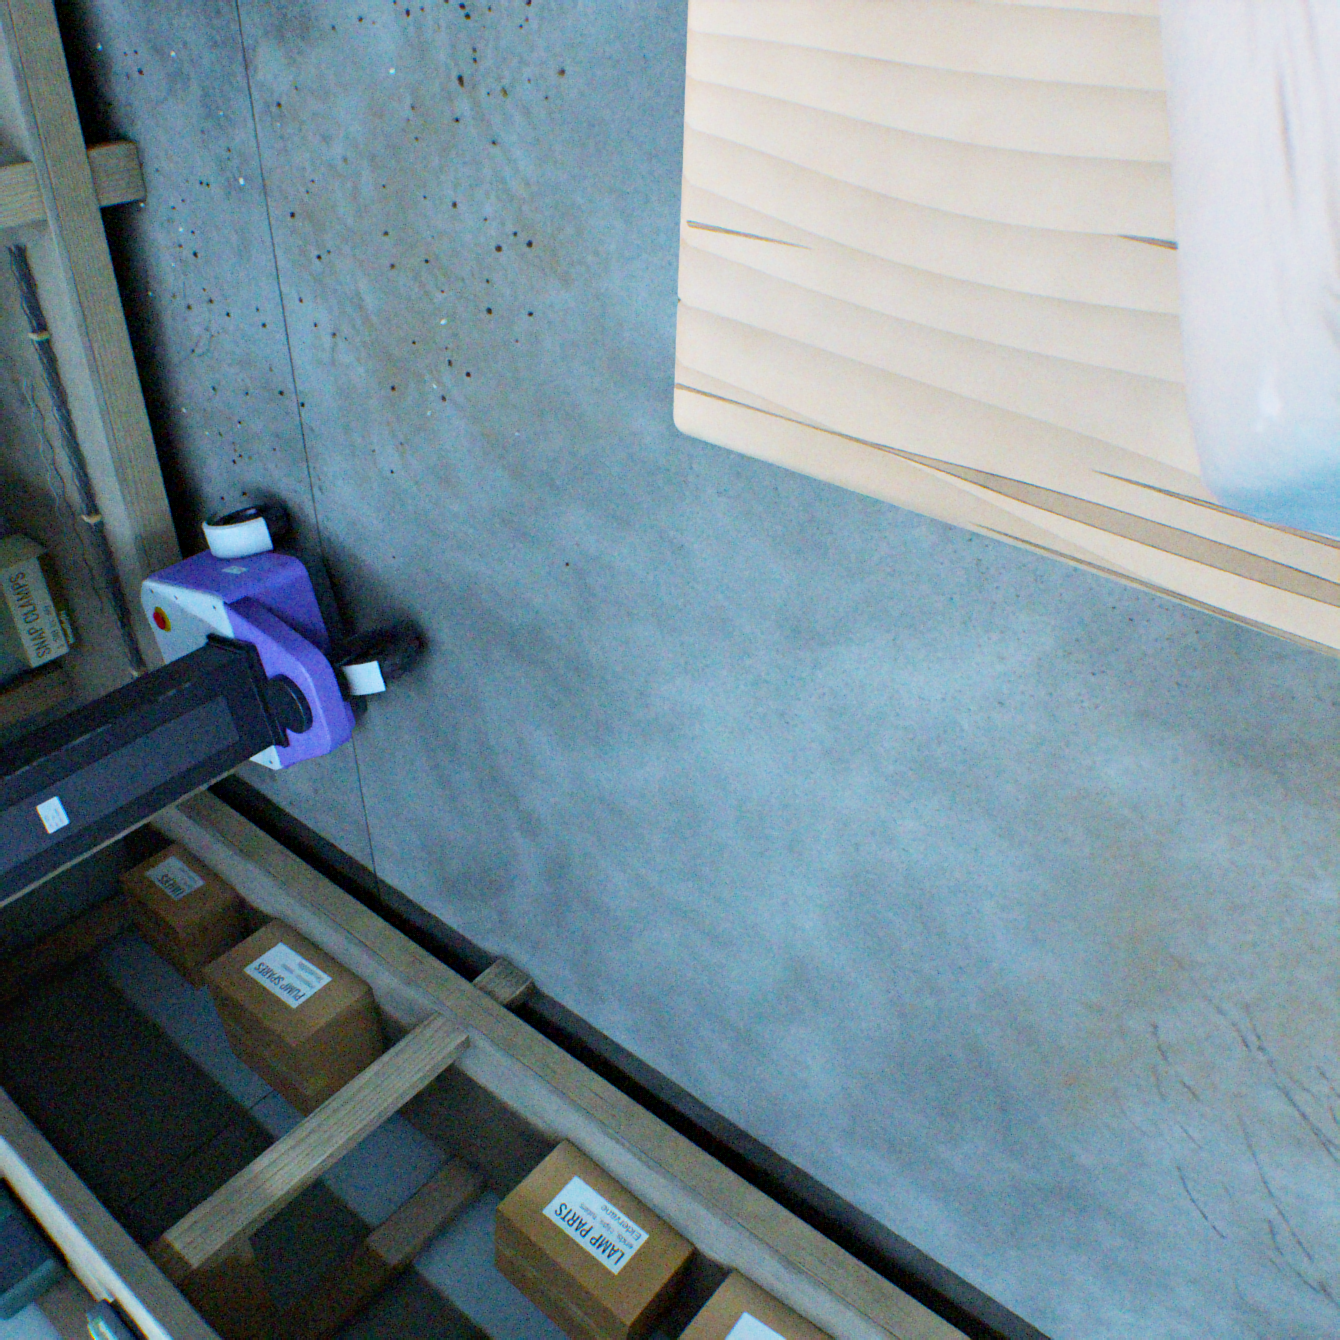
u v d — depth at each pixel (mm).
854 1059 1699
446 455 1663
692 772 1634
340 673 1821
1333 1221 1256
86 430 2008
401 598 1919
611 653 1628
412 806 2241
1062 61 152
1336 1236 1263
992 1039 1486
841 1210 1916
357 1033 2364
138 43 1683
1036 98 157
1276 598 167
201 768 1779
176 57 1640
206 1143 2584
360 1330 2246
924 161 171
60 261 1788
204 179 1734
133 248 1961
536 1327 2254
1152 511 174
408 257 1519
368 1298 2257
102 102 1817
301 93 1504
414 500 1766
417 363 1609
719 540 1395
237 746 1819
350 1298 2227
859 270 187
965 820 1346
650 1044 2071
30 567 2378
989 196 168
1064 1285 1623
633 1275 1891
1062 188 160
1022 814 1287
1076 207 160
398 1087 2045
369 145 1467
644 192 1228
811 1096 1816
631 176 1229
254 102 1574
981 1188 1644
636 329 1325
